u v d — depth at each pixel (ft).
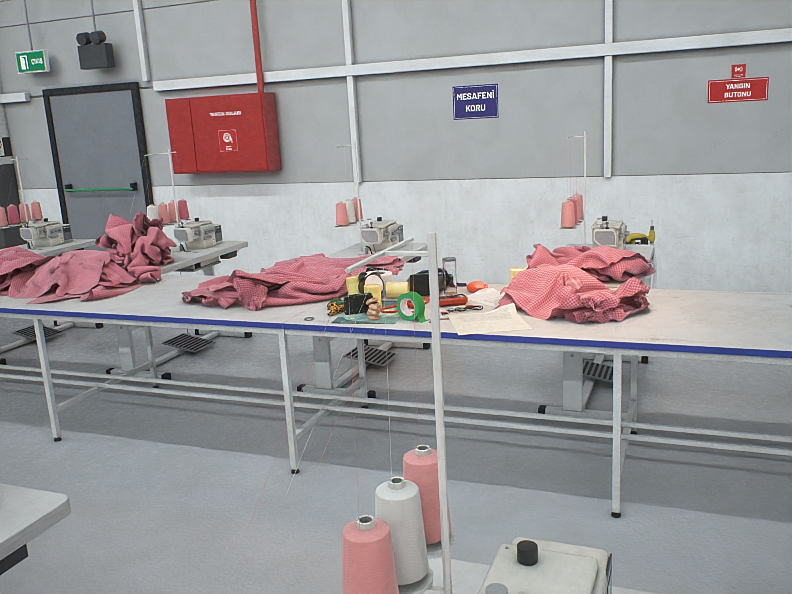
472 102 21.488
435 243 3.467
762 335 9.560
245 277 12.374
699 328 9.996
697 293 11.774
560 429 11.502
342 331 11.079
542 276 11.501
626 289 10.774
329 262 14.875
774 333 9.612
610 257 12.610
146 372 16.984
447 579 3.849
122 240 16.312
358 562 3.417
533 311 11.089
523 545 4.014
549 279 11.301
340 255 16.718
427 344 17.928
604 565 4.188
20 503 6.303
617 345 9.662
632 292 10.652
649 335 9.821
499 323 10.744
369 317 11.299
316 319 11.526
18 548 5.982
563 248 14.030
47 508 6.193
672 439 10.932
